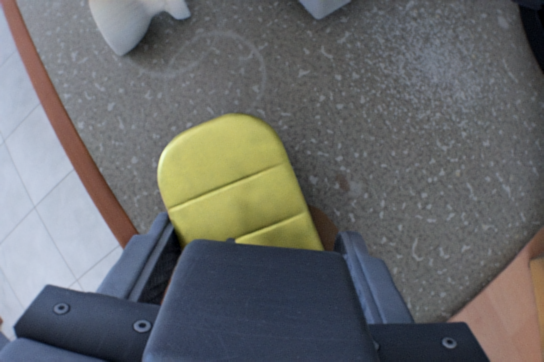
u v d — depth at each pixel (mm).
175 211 148
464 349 76
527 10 225
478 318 226
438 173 234
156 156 234
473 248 232
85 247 1124
